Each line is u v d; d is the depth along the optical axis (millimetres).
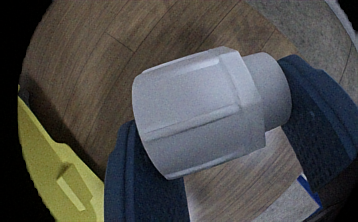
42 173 79
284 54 130
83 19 120
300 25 962
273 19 961
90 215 121
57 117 139
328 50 992
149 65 132
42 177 77
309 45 991
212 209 159
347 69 1018
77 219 95
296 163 151
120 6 120
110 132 142
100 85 134
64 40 123
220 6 122
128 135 54
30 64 124
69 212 89
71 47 125
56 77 130
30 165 69
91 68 130
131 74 133
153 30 126
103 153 146
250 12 123
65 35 122
